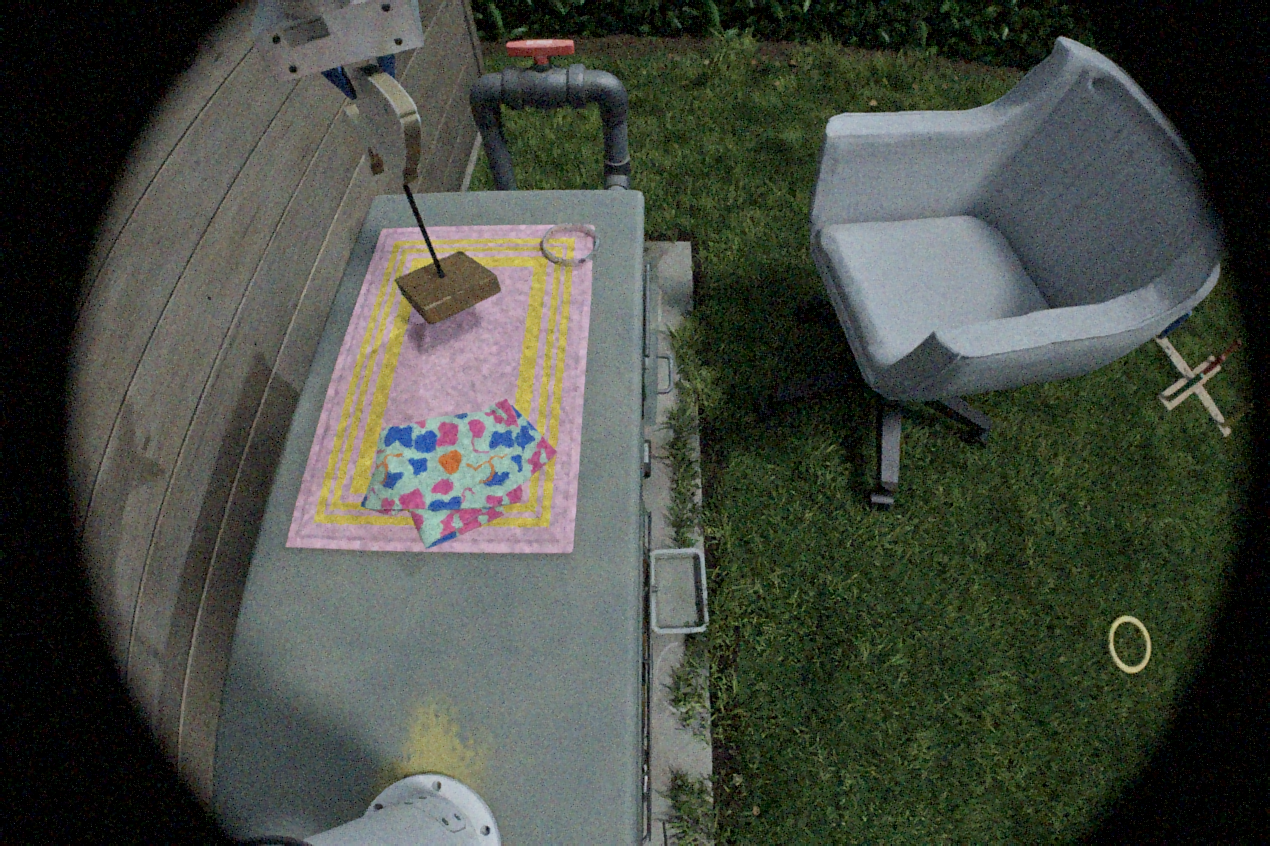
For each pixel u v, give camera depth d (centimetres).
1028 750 103.7
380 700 44.1
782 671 112.6
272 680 44.3
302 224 91.6
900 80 218.1
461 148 173.6
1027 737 104.6
